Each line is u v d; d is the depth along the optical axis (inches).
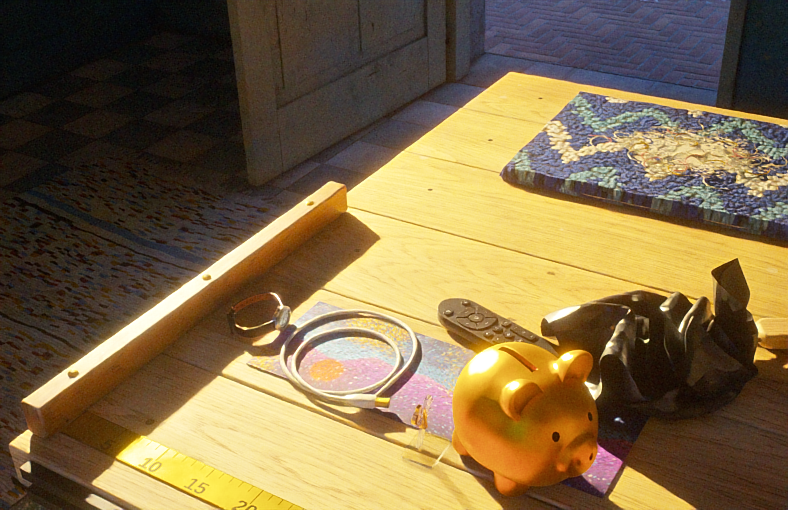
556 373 28.87
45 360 89.95
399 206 47.00
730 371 32.17
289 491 31.07
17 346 91.98
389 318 38.79
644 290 37.49
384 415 33.92
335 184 46.16
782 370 35.39
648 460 31.67
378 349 37.18
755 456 31.66
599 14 171.43
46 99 146.18
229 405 34.80
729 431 32.71
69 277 102.18
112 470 32.17
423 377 35.63
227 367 36.65
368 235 44.75
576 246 43.26
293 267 42.60
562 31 164.62
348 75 126.13
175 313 37.63
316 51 120.03
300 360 36.76
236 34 108.73
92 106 143.19
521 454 28.29
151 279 101.29
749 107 124.90
